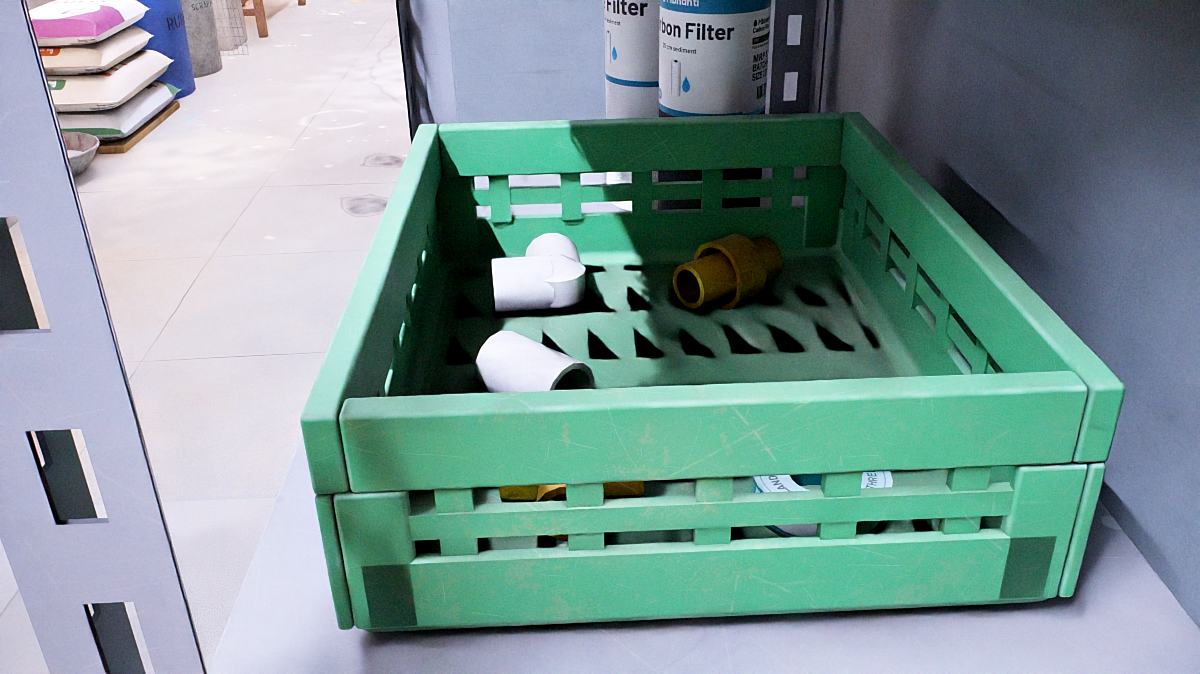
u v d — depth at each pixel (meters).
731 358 0.522
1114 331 0.444
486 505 0.339
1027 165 0.522
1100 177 0.451
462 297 0.592
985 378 0.328
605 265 0.629
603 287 0.600
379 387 0.411
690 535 0.398
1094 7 0.451
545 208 0.751
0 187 0.200
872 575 0.354
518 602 0.352
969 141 0.596
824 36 0.870
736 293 0.561
